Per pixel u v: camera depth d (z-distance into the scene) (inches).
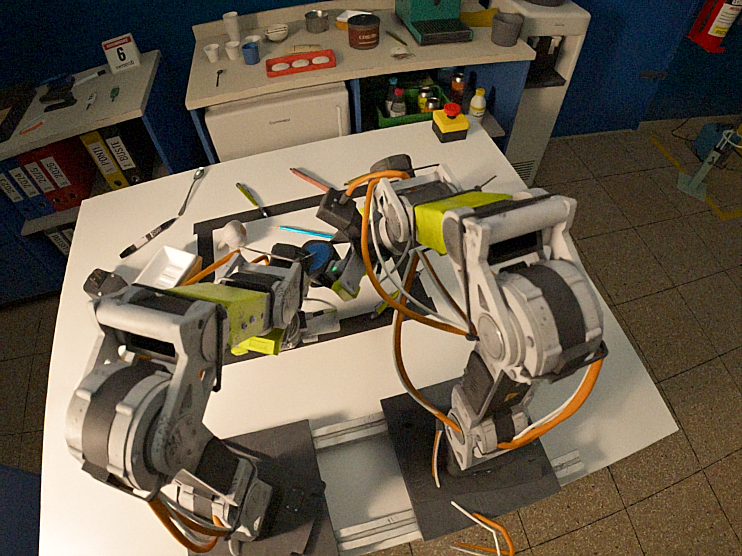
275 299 15.61
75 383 24.95
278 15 56.99
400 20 56.16
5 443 54.99
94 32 51.42
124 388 8.84
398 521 19.26
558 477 20.03
